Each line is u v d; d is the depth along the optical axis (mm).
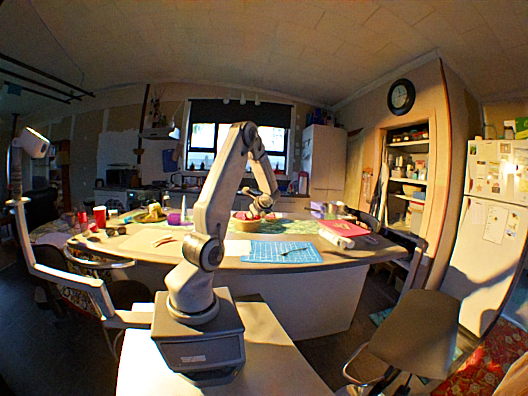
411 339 392
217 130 3048
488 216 864
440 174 1187
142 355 297
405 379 602
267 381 315
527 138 452
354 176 2601
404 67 1402
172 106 2760
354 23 1082
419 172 1582
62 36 588
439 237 1155
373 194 2056
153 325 259
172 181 2897
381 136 2009
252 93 2985
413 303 565
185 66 2237
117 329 833
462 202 1191
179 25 1277
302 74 2247
